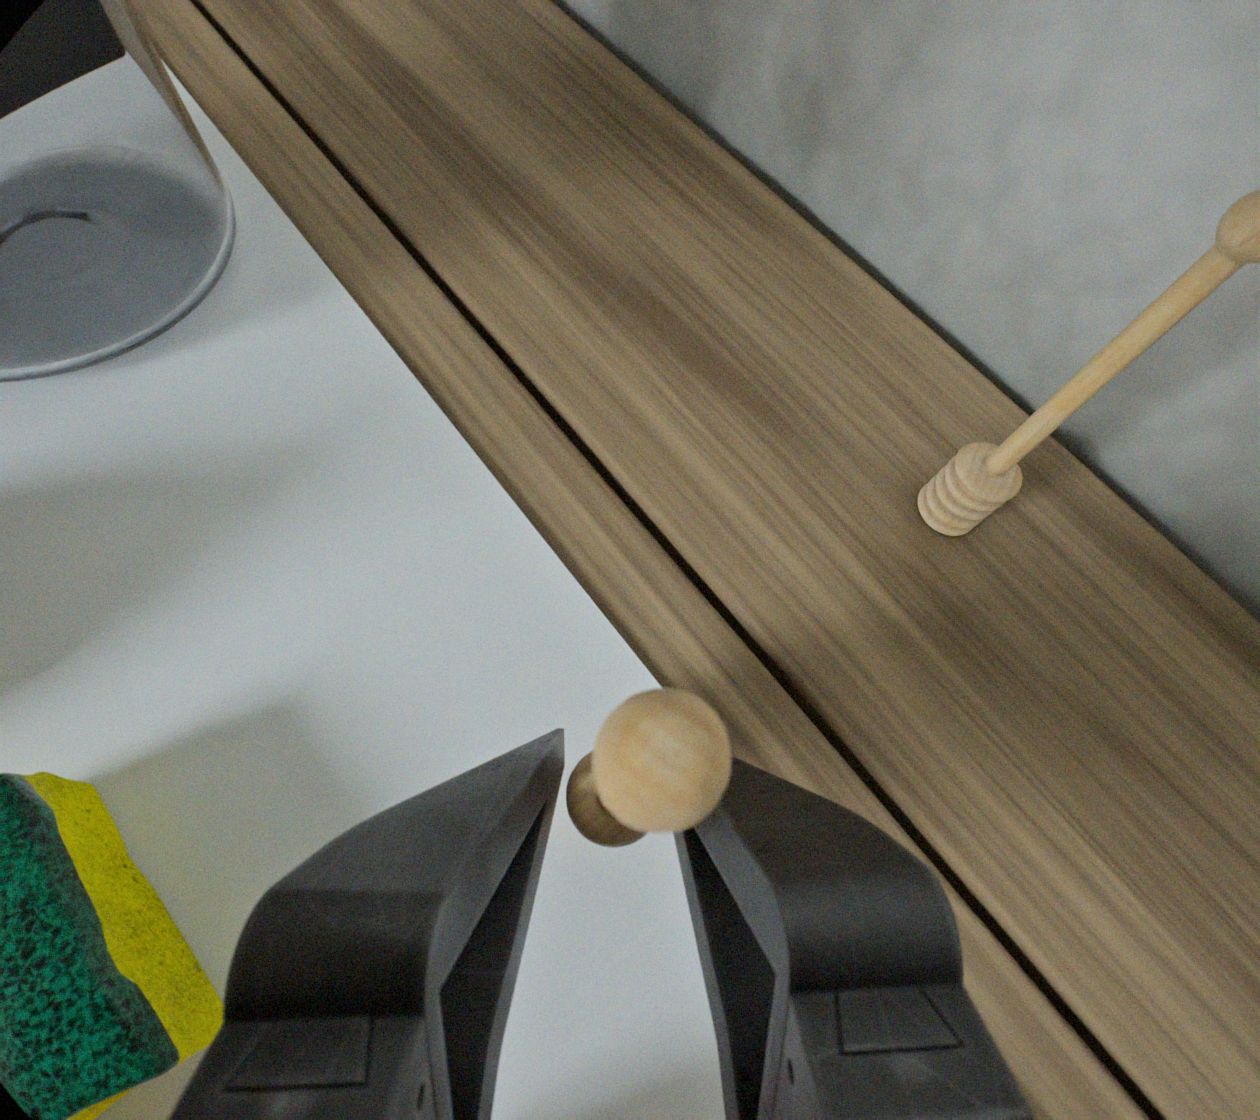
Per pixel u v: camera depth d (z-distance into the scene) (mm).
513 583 169
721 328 219
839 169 241
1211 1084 142
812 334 224
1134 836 164
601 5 289
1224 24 141
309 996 59
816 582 182
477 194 232
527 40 278
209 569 159
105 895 115
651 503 186
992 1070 56
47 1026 98
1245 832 168
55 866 109
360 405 185
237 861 134
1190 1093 140
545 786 118
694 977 136
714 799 50
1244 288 166
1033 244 202
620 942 137
